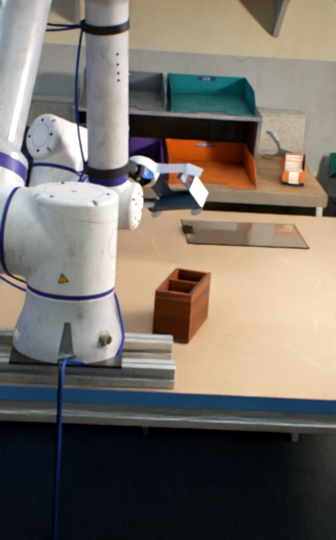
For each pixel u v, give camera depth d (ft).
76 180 8.349
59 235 6.679
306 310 8.493
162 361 7.017
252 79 13.030
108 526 10.339
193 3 12.761
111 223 6.794
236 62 12.967
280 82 13.052
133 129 12.772
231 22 12.837
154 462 11.550
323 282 9.154
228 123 12.753
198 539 10.233
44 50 12.848
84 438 11.951
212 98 12.436
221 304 8.492
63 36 12.811
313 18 12.860
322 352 7.714
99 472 11.278
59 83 12.960
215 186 11.321
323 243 10.217
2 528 10.200
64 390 6.896
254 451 11.929
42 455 11.538
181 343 7.695
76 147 8.438
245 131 12.739
